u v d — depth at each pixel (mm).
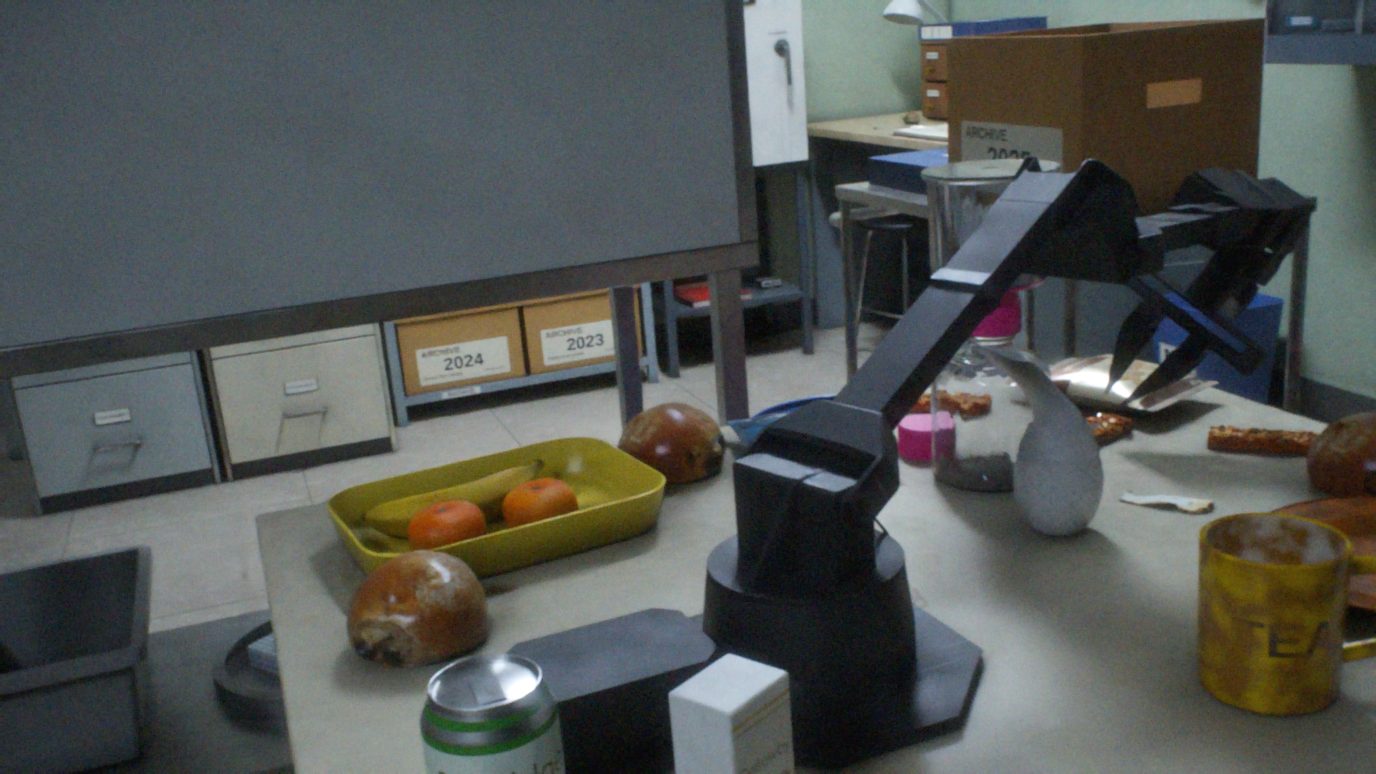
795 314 4807
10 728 1647
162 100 1425
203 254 1479
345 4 1464
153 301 1473
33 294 1429
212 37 1426
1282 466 1122
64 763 1690
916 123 4276
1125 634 858
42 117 1389
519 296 1616
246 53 1442
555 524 1032
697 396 4081
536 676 633
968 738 754
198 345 1500
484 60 1532
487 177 1568
